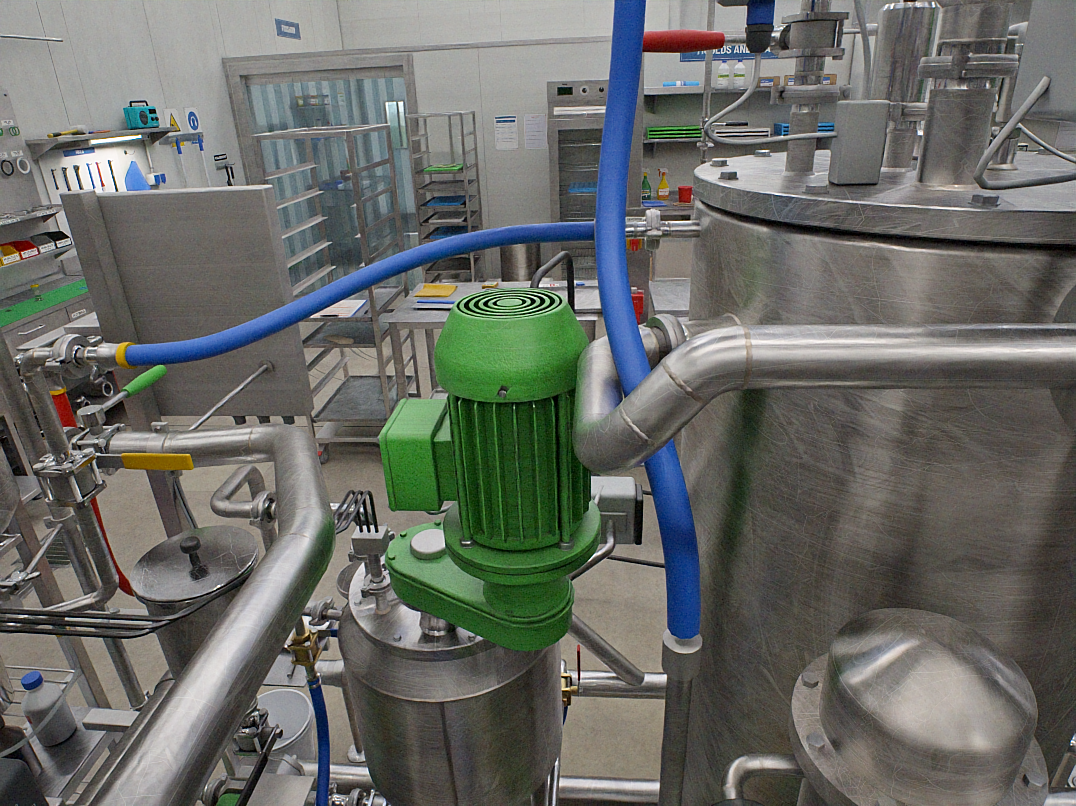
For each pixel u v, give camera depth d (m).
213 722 0.424
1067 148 5.713
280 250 1.156
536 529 0.769
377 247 9.078
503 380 0.680
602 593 2.661
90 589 1.206
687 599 0.545
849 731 0.514
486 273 6.656
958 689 0.475
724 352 0.409
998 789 0.478
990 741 0.459
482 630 0.886
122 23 4.715
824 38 0.652
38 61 3.989
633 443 0.438
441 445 0.771
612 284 0.593
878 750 0.492
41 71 4.014
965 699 0.471
